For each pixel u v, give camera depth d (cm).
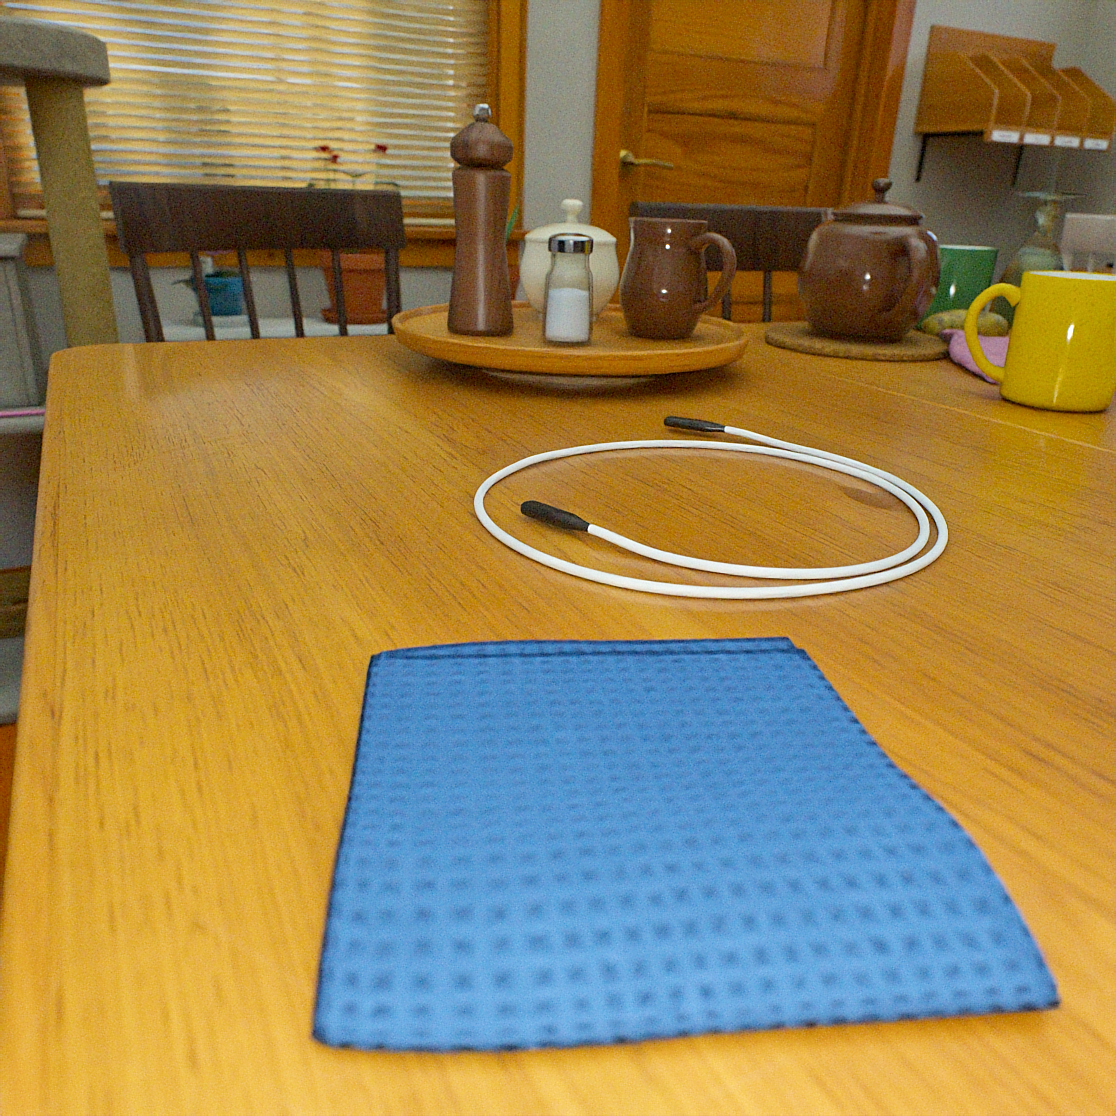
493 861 19.3
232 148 188.8
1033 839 22.1
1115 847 21.9
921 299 88.8
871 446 56.9
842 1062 16.2
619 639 31.1
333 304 186.0
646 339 74.9
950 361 89.0
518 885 18.6
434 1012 16.2
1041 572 38.3
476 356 66.7
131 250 109.7
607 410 63.5
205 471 47.0
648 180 238.8
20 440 187.7
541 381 72.2
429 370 74.8
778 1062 16.1
